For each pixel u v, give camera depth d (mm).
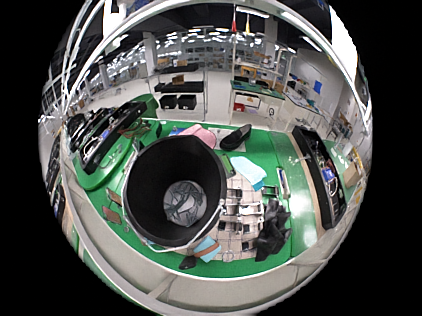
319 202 241
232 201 422
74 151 430
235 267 178
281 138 729
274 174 502
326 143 620
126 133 719
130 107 1092
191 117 2399
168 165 413
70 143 405
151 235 133
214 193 295
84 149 417
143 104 935
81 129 701
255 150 651
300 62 4356
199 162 384
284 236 191
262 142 703
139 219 167
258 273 123
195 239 142
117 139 654
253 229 304
